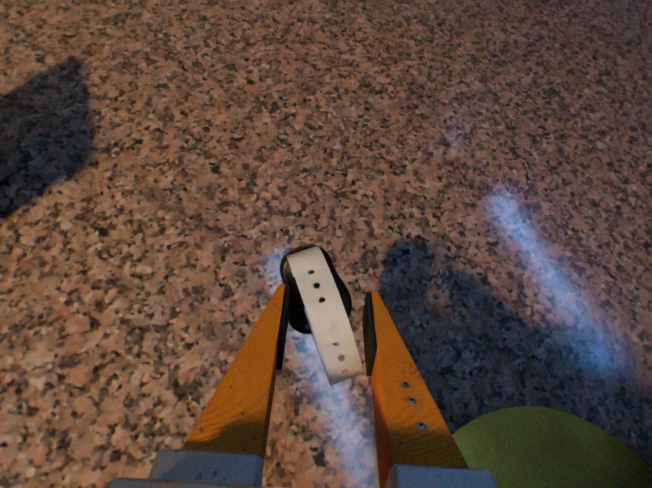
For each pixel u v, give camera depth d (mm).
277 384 265
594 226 370
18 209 291
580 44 498
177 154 333
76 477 227
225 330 276
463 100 418
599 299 335
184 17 408
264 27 420
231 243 305
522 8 514
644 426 292
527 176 384
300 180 341
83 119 334
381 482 137
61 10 385
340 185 345
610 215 379
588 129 429
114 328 265
